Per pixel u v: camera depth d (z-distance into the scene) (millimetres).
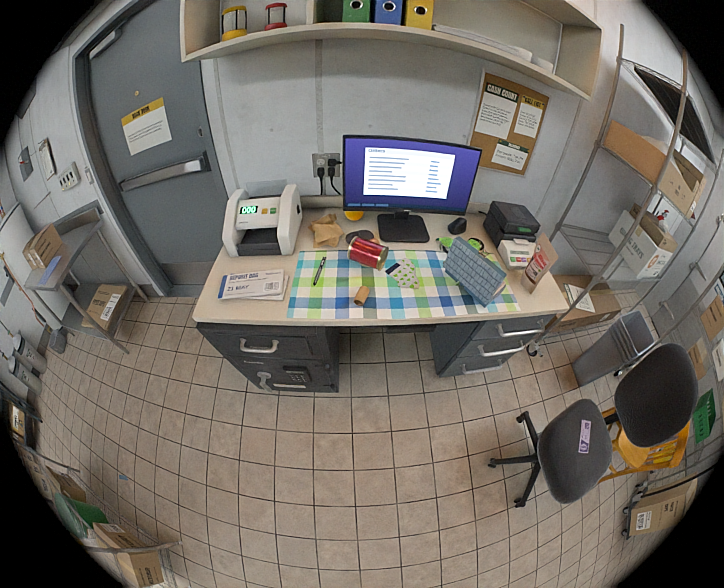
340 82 707
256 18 434
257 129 812
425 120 838
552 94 659
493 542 642
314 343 778
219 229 1297
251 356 866
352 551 668
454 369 1213
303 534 714
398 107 796
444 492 900
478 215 1151
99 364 1053
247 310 716
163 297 1575
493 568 505
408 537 730
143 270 1345
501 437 1085
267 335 734
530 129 809
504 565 501
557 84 490
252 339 743
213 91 637
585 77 416
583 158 879
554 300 806
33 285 453
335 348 1126
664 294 1426
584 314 1228
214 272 811
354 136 705
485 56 523
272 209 830
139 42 321
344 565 602
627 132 509
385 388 1298
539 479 866
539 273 749
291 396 1228
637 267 898
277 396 1218
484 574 486
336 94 744
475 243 950
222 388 1199
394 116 826
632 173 858
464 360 1120
